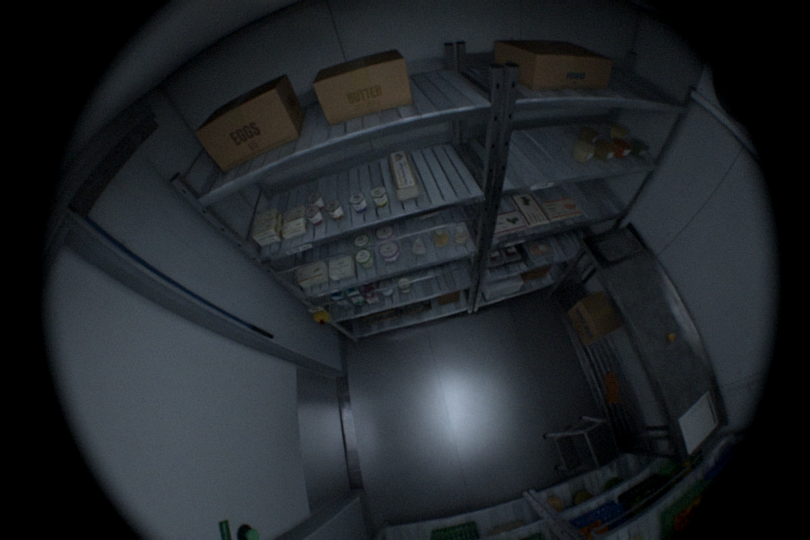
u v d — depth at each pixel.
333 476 1.342
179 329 0.678
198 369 0.714
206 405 0.693
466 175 0.969
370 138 0.630
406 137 1.075
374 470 1.545
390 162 0.983
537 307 1.958
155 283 0.545
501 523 1.122
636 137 0.955
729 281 0.603
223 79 0.636
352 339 1.974
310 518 0.928
